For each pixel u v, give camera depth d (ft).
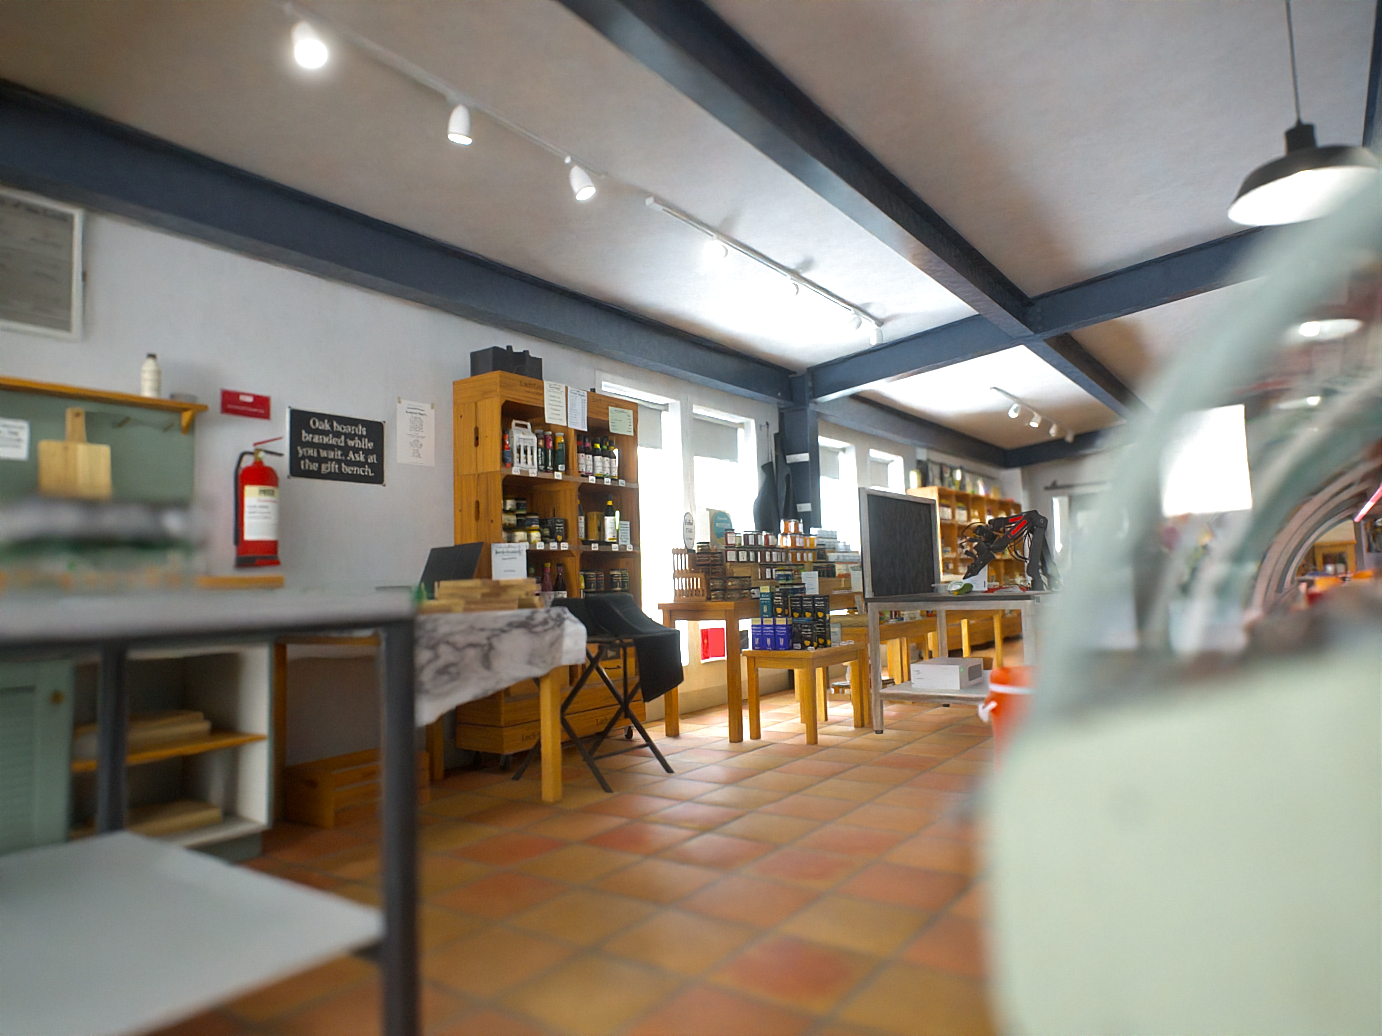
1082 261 17.366
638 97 10.465
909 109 11.407
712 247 14.072
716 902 7.492
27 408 9.344
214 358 11.068
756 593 15.818
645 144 11.461
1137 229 16.140
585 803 11.069
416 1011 5.049
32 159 9.195
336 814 10.175
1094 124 12.330
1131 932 2.271
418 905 5.112
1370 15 10.627
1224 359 2.299
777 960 6.309
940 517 29.050
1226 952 2.149
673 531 19.122
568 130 10.949
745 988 5.890
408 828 5.134
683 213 13.429
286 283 11.933
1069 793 2.375
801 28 9.612
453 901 7.717
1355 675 2.030
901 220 13.512
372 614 4.861
